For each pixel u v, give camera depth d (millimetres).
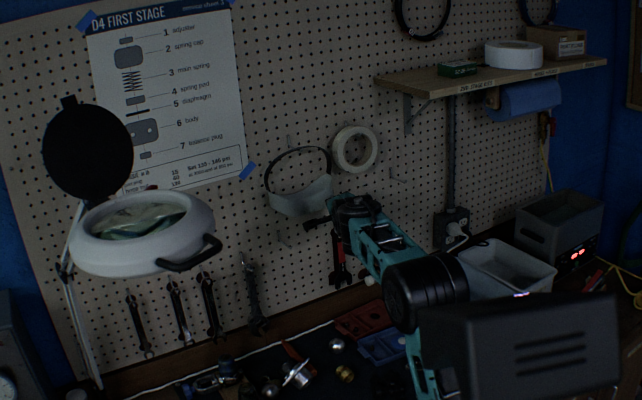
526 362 285
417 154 1469
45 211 1030
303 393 1269
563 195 1692
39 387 976
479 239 1728
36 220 1025
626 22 1761
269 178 1270
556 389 282
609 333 287
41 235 1040
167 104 1089
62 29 929
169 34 1040
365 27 1257
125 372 1249
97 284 1140
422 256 784
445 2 1346
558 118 1780
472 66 1264
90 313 1153
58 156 663
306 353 1405
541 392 282
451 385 709
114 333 1199
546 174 1800
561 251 1519
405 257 784
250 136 1210
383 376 1301
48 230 1045
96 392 1161
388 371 1311
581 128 1873
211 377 1290
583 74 1782
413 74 1307
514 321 288
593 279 1323
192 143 1146
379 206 929
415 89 1187
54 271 1079
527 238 1578
